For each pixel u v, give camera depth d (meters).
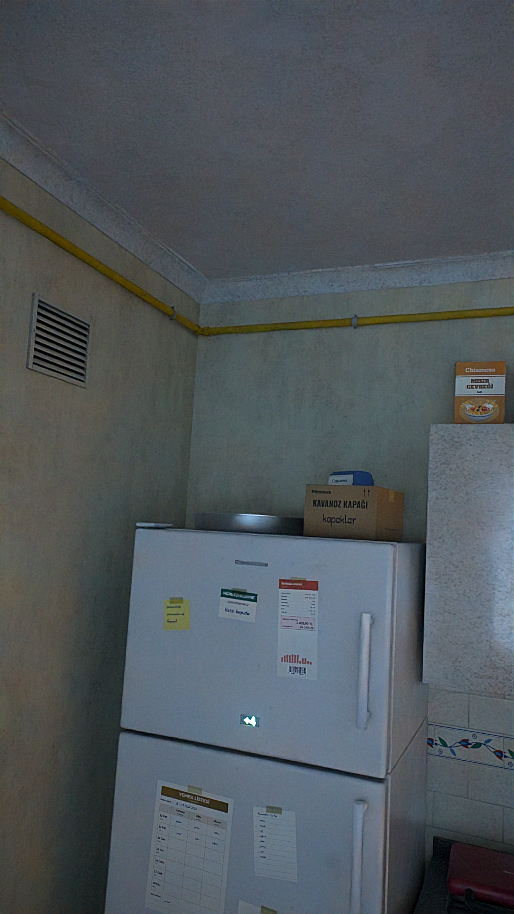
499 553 1.827
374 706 1.544
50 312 1.839
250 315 2.563
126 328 2.180
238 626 1.690
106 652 2.108
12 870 1.751
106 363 2.082
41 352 1.808
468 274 2.262
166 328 2.414
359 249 2.220
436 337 2.289
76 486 1.955
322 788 1.567
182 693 1.726
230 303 2.602
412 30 1.266
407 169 1.730
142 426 2.276
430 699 2.165
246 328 2.505
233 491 2.506
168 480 2.443
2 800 1.711
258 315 2.551
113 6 1.252
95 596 2.049
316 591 1.624
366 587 1.581
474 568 1.847
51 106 1.560
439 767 2.132
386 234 2.101
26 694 1.781
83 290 1.972
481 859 1.834
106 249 2.074
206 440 2.573
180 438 2.521
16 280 1.721
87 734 2.027
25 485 1.761
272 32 1.290
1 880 1.716
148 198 1.960
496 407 2.010
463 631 1.839
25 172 1.738
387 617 1.557
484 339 2.229
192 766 1.694
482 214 1.943
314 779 1.577
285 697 1.624
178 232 2.173
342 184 1.819
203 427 2.584
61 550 1.899
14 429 1.721
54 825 1.898
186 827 1.680
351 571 1.599
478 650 1.820
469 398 2.037
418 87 1.420
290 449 2.440
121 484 2.167
